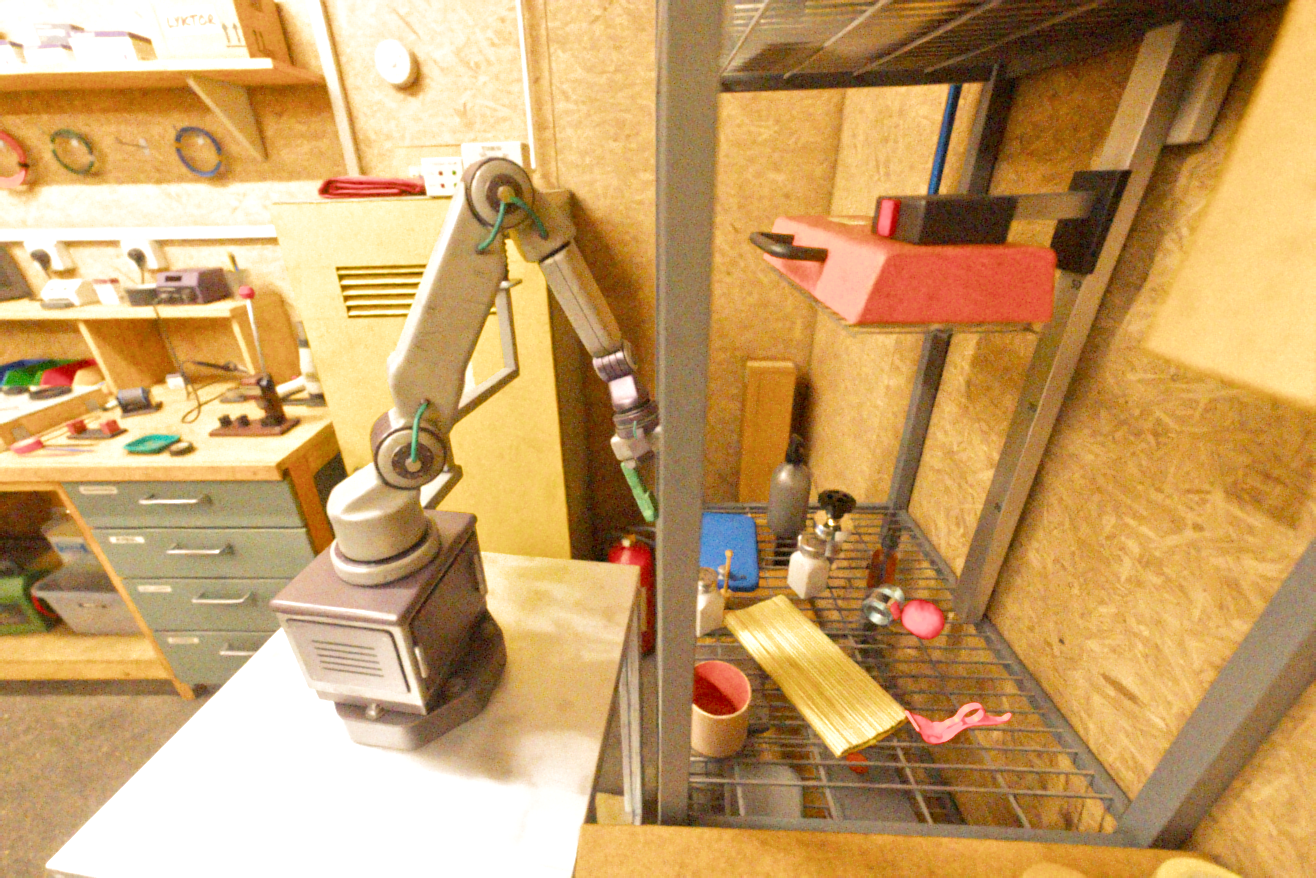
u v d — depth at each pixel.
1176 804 0.505
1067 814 0.677
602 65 1.411
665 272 0.305
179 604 1.497
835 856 0.504
